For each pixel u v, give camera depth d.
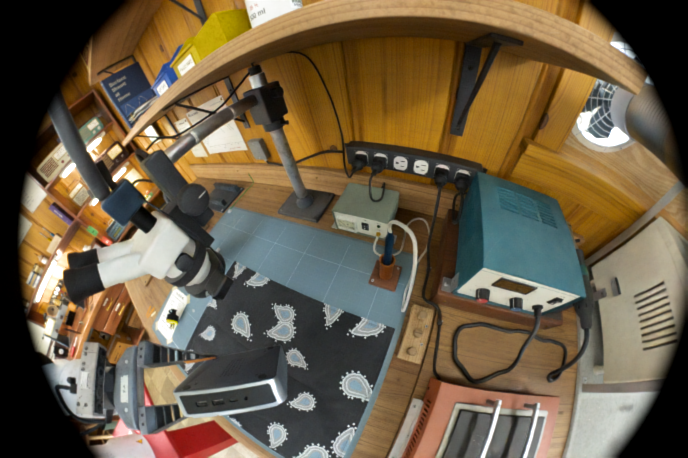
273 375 0.148
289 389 0.276
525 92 0.169
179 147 0.167
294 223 0.504
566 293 0.165
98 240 0.691
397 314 0.345
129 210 0.122
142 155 0.141
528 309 0.243
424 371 0.281
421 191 0.425
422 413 0.216
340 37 0.157
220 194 0.642
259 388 0.134
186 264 0.198
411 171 0.374
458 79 0.210
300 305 0.371
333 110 0.344
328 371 0.294
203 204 0.201
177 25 0.156
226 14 0.107
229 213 0.569
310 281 0.402
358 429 0.230
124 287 0.764
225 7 0.146
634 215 0.146
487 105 0.221
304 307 0.368
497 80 0.179
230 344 0.326
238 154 0.573
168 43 0.196
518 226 0.221
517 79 0.161
